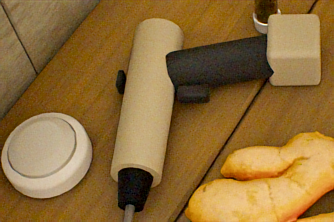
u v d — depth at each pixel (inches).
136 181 18.90
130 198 18.69
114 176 19.62
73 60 23.58
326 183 18.07
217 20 23.41
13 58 22.47
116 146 19.62
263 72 20.70
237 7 23.60
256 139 20.44
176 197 19.82
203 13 23.72
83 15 24.91
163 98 20.28
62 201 20.44
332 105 20.62
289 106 20.89
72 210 20.20
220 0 23.93
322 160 18.16
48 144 20.34
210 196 17.75
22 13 22.05
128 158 19.01
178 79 20.77
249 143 20.41
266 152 18.82
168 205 19.72
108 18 24.42
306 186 17.84
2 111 22.93
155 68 20.65
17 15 21.88
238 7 23.59
